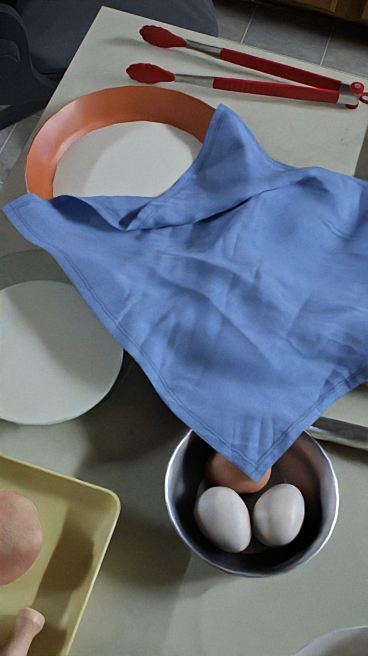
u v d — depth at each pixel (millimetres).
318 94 947
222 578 693
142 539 704
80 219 842
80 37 1609
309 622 680
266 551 699
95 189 862
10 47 1497
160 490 726
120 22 1009
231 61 976
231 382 731
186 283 773
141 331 730
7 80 1595
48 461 732
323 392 763
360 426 744
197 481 723
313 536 688
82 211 846
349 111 963
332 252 850
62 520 704
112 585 684
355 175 916
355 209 875
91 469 731
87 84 955
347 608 688
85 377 742
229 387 730
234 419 708
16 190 874
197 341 732
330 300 799
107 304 740
